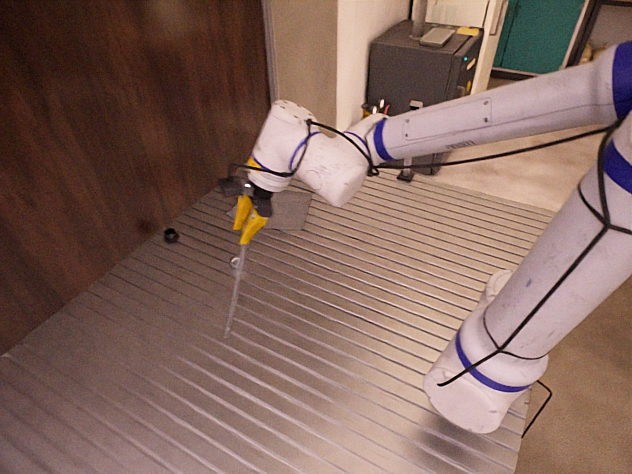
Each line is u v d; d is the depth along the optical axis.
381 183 1.769
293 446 0.982
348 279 1.369
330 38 2.415
